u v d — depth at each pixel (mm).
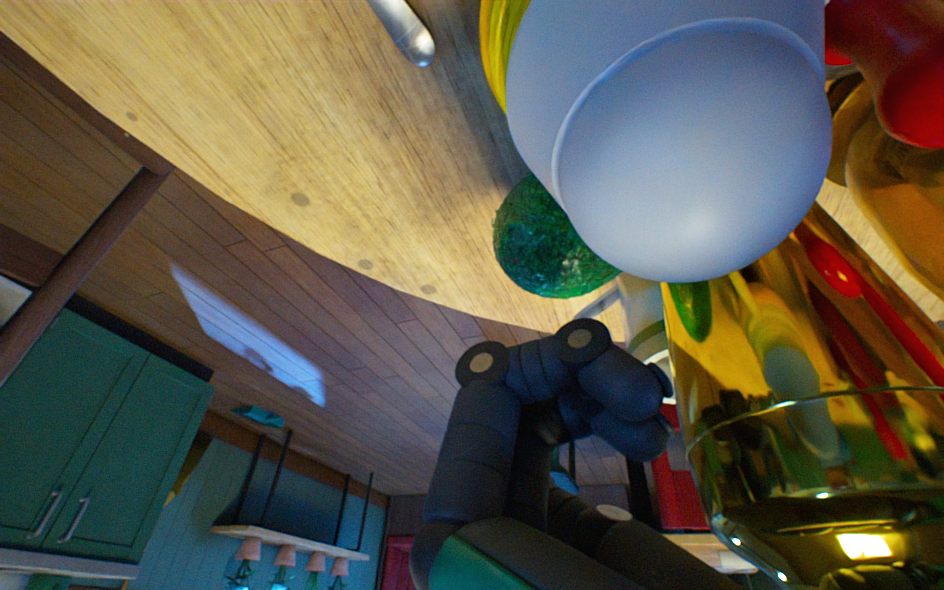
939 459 102
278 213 297
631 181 68
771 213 66
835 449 112
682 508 712
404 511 4060
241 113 238
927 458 103
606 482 3473
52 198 1293
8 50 499
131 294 1676
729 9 66
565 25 81
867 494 105
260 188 280
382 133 244
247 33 205
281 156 260
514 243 197
